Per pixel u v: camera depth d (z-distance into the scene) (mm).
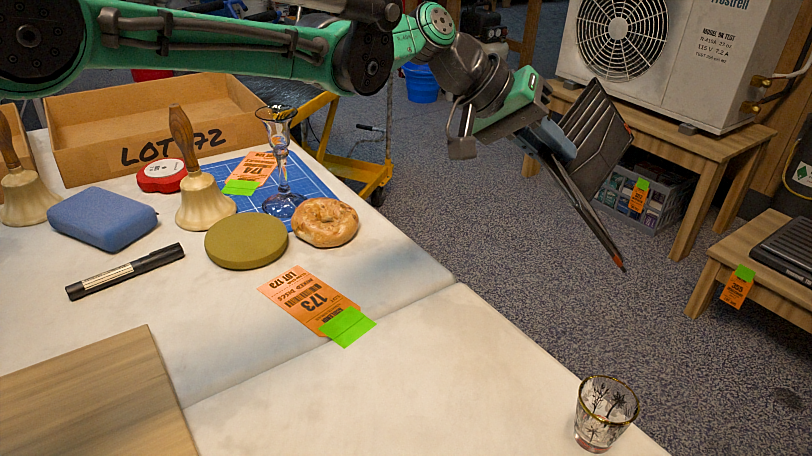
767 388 1404
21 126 778
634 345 1529
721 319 1634
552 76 3679
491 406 460
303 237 647
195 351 500
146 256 594
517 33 4721
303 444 422
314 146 2577
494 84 434
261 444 421
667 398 1369
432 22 407
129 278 586
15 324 518
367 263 625
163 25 250
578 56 2048
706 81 1674
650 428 1290
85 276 585
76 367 460
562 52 2105
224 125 832
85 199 658
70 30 211
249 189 755
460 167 2445
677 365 1468
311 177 792
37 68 208
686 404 1354
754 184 2076
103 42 238
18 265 596
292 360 498
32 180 660
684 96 1749
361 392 468
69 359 468
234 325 531
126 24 237
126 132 904
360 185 2268
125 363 467
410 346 517
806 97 1831
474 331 537
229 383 476
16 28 197
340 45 341
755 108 1654
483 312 561
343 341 519
